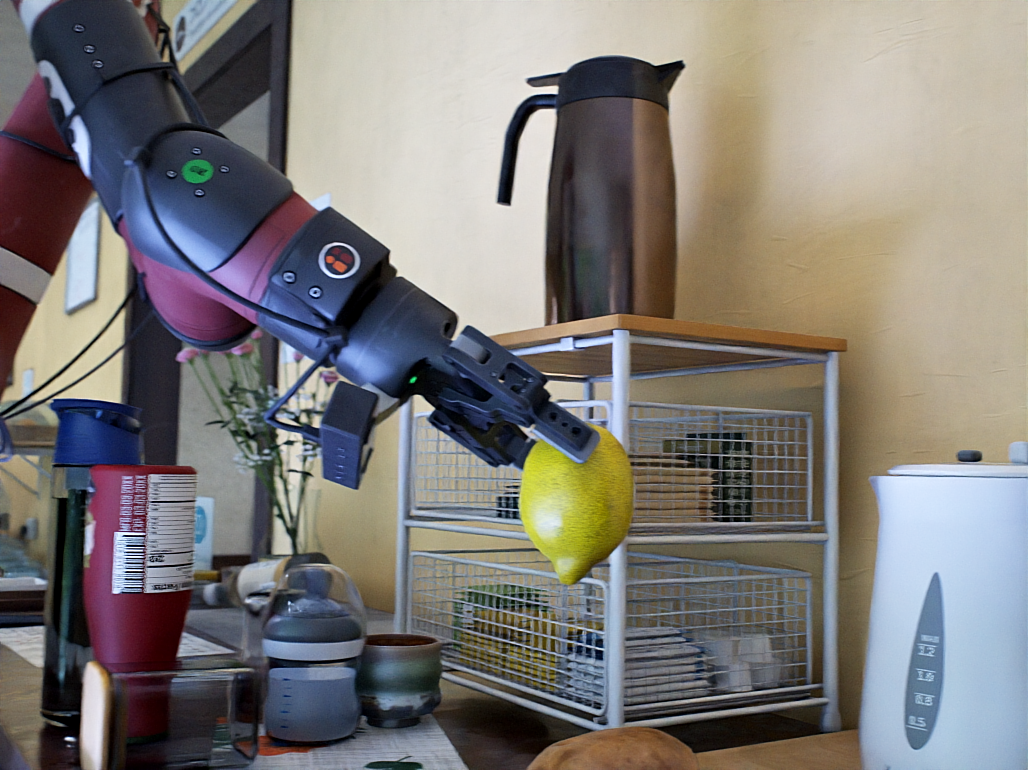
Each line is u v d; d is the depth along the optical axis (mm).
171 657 871
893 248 968
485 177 1563
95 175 883
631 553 1170
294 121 2202
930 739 620
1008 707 602
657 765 628
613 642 834
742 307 1121
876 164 989
